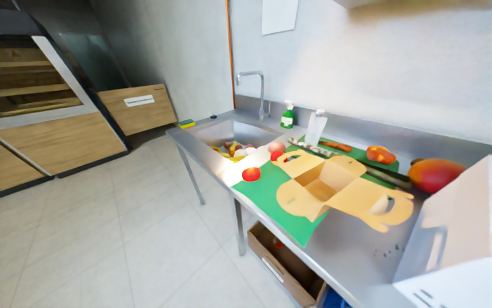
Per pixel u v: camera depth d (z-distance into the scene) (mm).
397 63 473
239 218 656
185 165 1025
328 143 601
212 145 1057
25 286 916
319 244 306
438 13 383
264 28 734
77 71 4287
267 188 442
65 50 3983
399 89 496
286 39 688
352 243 305
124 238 1146
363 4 453
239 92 1110
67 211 1382
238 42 901
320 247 301
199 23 1084
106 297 858
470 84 396
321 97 692
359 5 460
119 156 2143
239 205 592
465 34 369
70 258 1041
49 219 1316
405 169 491
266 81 881
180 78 1803
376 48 491
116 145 2026
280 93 848
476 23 353
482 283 155
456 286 176
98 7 3375
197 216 1284
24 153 1492
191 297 844
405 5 413
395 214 237
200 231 1169
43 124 1496
